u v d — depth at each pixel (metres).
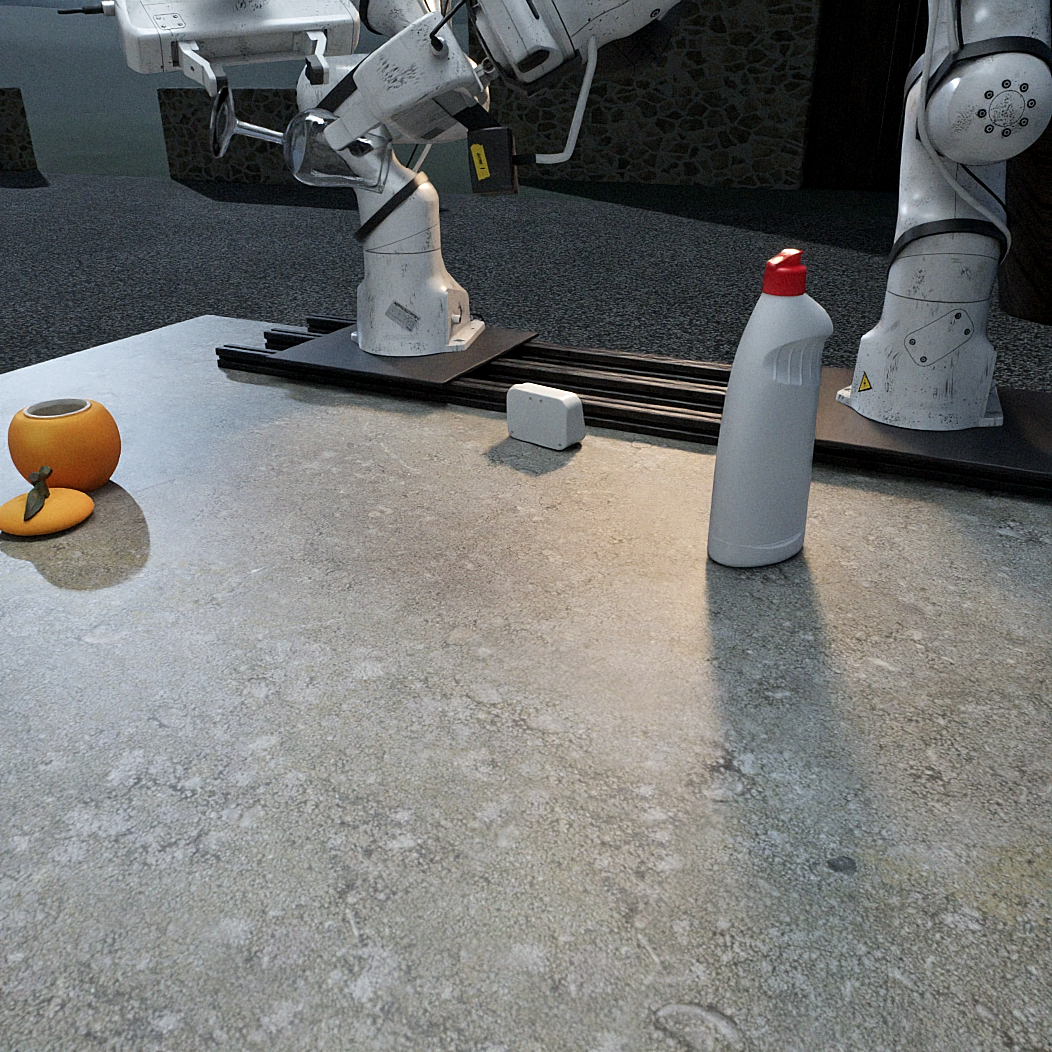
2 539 0.904
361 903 0.506
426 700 0.669
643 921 0.494
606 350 1.396
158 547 0.888
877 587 0.813
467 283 6.255
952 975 0.464
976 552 0.871
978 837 0.547
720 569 0.844
